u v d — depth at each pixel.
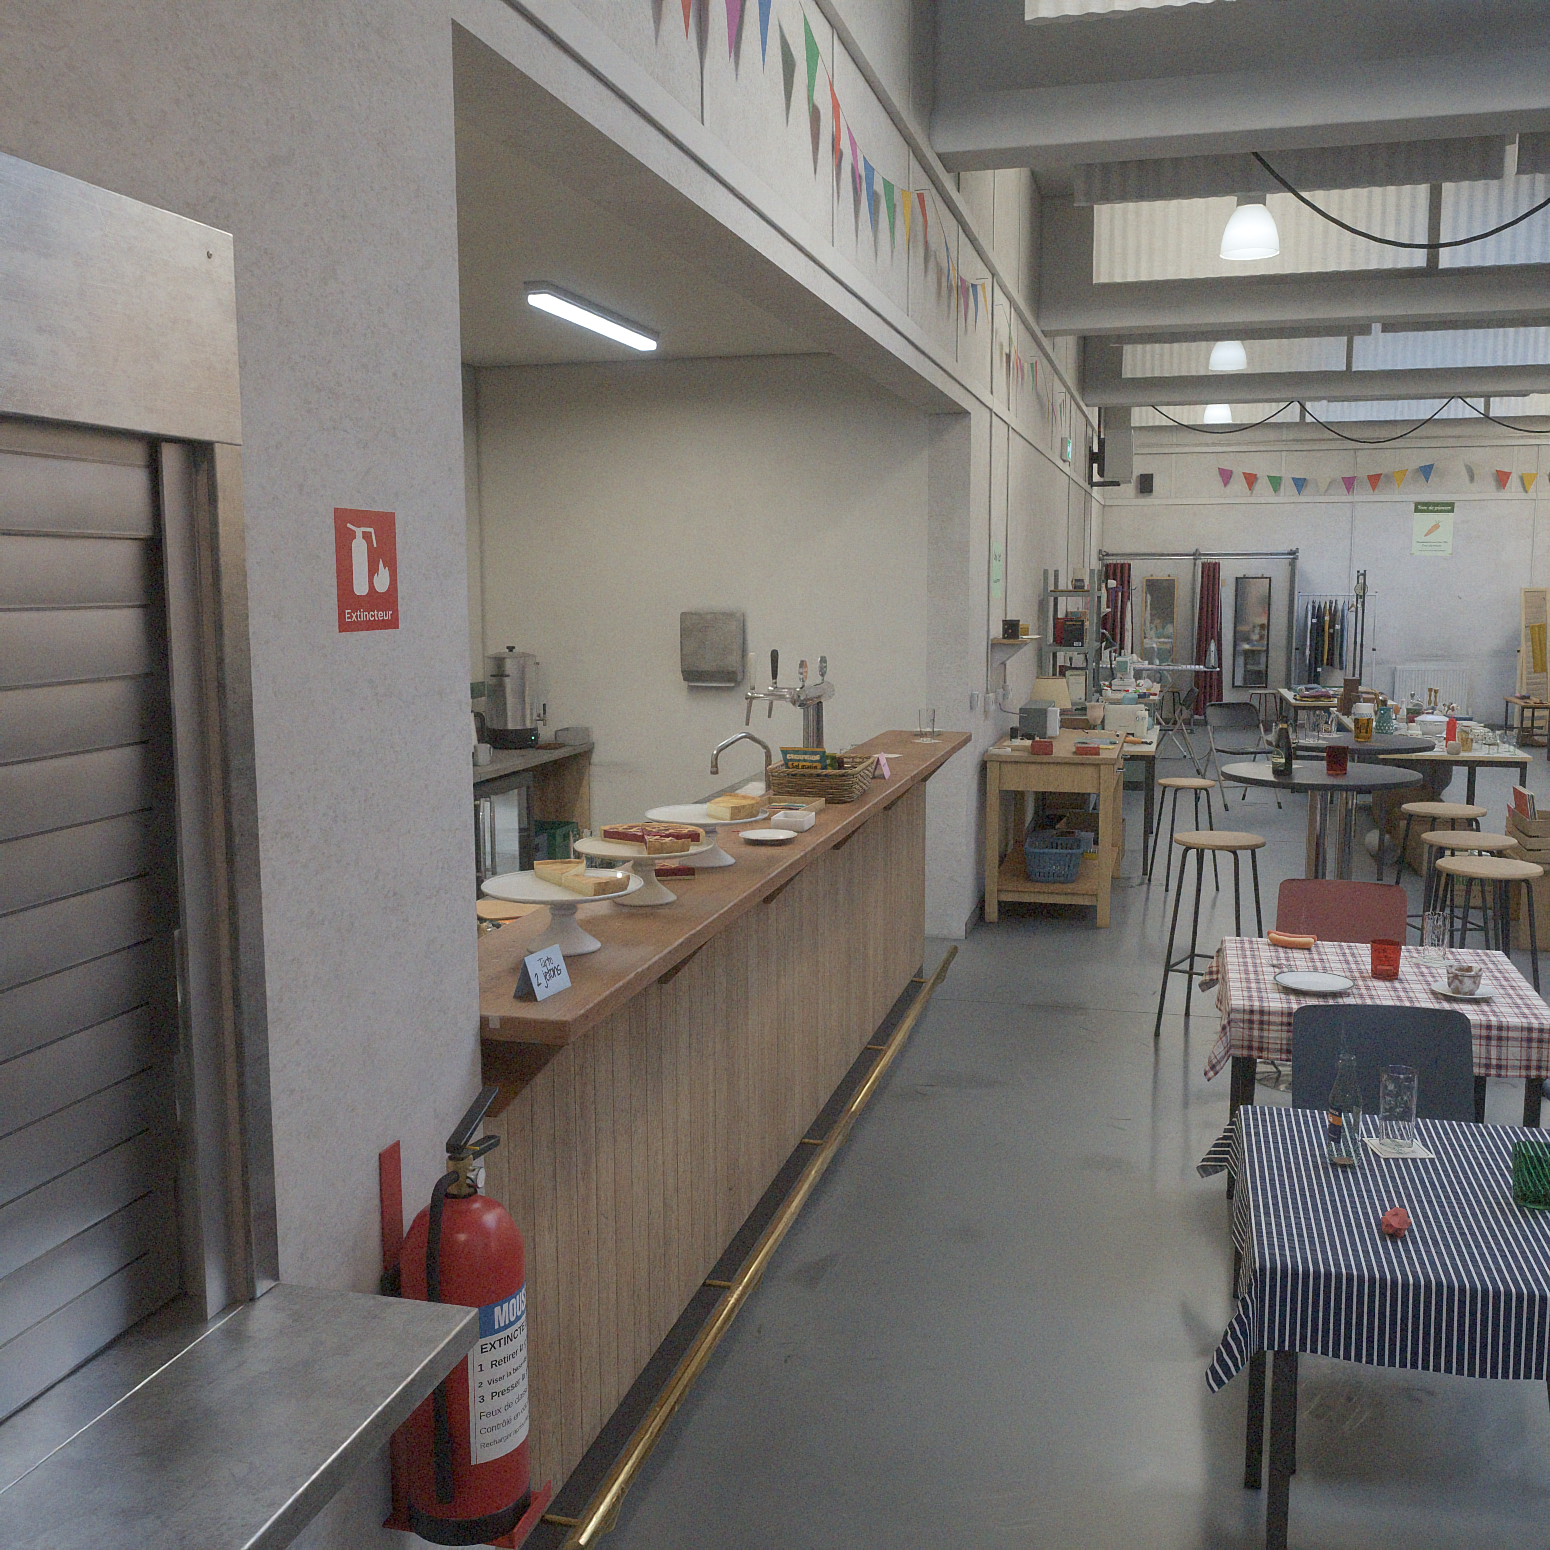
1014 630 8.042
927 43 5.764
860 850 5.243
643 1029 3.151
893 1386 3.357
